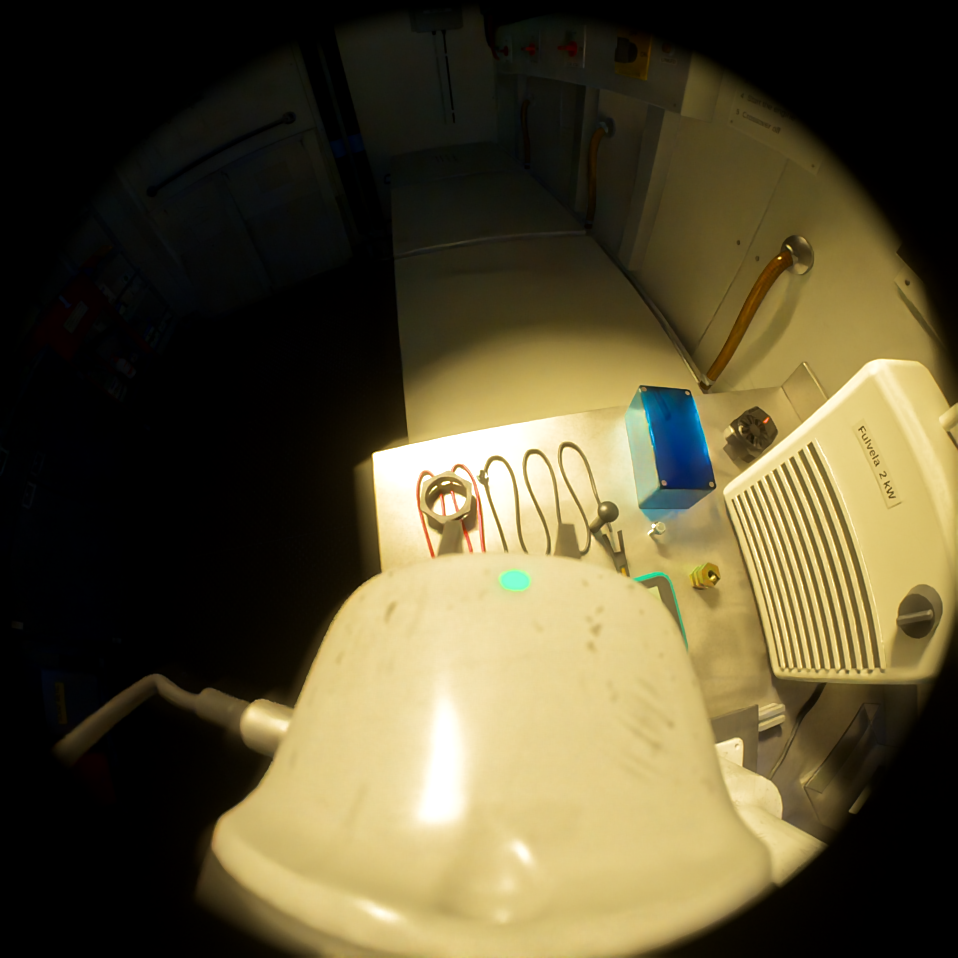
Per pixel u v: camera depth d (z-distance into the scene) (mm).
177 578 1160
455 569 56
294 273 1739
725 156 308
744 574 307
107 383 1173
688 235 499
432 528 354
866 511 145
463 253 771
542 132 856
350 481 1260
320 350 1549
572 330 637
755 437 325
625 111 449
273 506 1248
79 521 868
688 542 327
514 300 681
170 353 1777
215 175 1026
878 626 128
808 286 295
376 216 1562
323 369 1494
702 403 388
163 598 1129
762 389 393
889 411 114
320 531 1199
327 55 641
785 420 372
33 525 625
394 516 361
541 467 370
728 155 302
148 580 1164
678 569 317
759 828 107
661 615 53
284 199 1365
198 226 1280
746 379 495
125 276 1219
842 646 163
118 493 1120
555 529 344
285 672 1011
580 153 659
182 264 1428
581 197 800
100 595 911
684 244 522
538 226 815
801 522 211
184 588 1142
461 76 925
